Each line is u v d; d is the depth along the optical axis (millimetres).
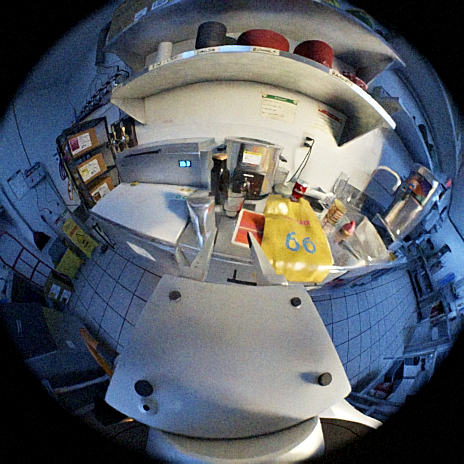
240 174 371
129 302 662
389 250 300
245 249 298
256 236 325
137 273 900
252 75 228
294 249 297
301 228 361
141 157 409
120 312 551
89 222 983
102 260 847
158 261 437
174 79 223
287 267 268
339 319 629
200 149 387
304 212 399
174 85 285
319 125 372
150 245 311
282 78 201
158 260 423
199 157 400
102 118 304
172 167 443
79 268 606
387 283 708
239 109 420
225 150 386
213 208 287
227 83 311
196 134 547
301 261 272
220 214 383
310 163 548
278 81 235
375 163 341
